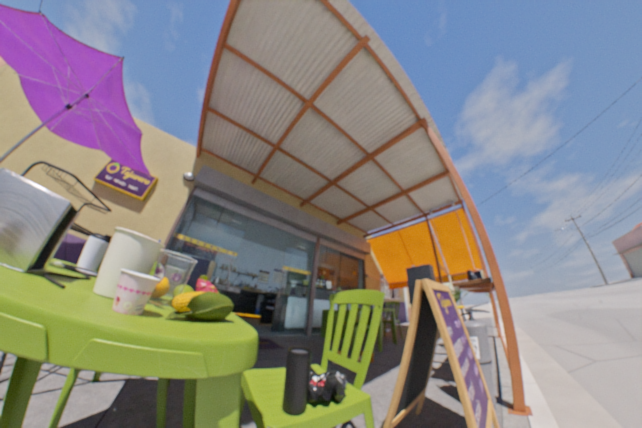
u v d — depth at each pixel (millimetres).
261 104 2107
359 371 500
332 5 1008
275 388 423
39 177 930
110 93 794
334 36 1307
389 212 4503
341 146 2730
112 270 192
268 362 1459
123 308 145
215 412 144
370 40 1299
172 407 496
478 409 348
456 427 480
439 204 3866
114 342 93
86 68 574
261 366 1327
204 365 142
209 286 486
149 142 2218
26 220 93
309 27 1237
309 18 1149
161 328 153
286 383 348
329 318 816
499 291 823
